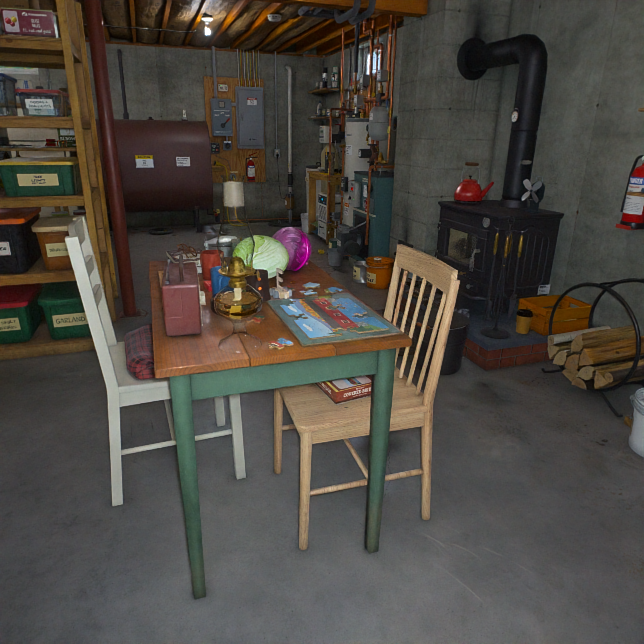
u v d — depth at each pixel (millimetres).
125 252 3377
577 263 3098
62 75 5986
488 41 3446
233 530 1643
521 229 2912
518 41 2939
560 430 2241
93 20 2889
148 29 5357
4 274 2712
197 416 2301
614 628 1332
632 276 2747
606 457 2055
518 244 2945
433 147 3578
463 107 3550
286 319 1396
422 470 1629
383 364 1328
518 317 2866
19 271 2739
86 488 1823
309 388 1625
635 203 2538
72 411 2322
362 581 1463
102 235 3216
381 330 1327
